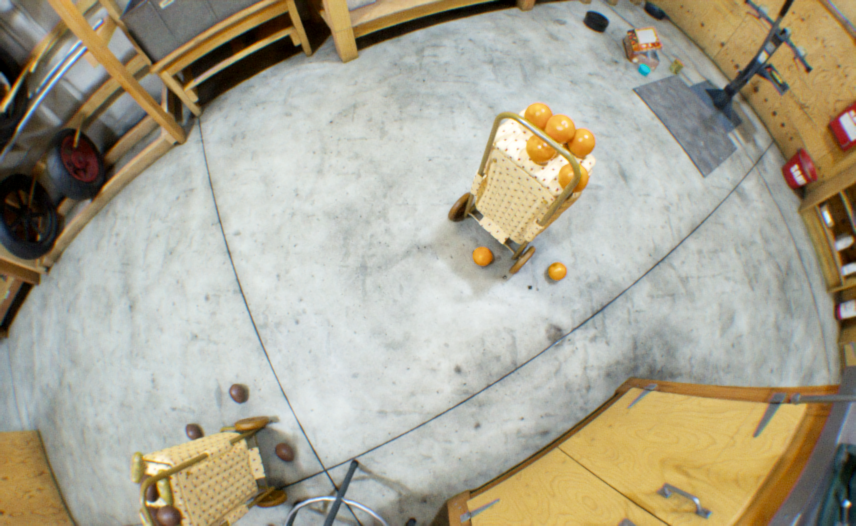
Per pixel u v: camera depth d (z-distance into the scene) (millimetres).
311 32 1505
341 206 1186
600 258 1128
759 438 301
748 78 1041
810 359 943
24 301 1054
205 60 1218
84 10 511
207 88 1411
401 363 1033
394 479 923
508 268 1119
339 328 1064
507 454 944
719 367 992
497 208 941
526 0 1477
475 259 1077
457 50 1431
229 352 1034
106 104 1095
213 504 572
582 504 520
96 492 774
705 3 1254
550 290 1096
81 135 992
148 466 480
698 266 1117
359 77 1377
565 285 1101
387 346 1048
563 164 671
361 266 1122
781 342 996
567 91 1360
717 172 1259
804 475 143
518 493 708
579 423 966
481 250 1071
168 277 1111
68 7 314
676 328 1047
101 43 585
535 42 1467
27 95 478
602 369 1016
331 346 1047
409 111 1310
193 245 1149
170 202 1210
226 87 1401
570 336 1051
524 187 745
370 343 1050
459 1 1358
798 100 961
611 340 1043
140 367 1002
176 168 1261
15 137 455
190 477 538
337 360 1034
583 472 635
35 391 885
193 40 962
